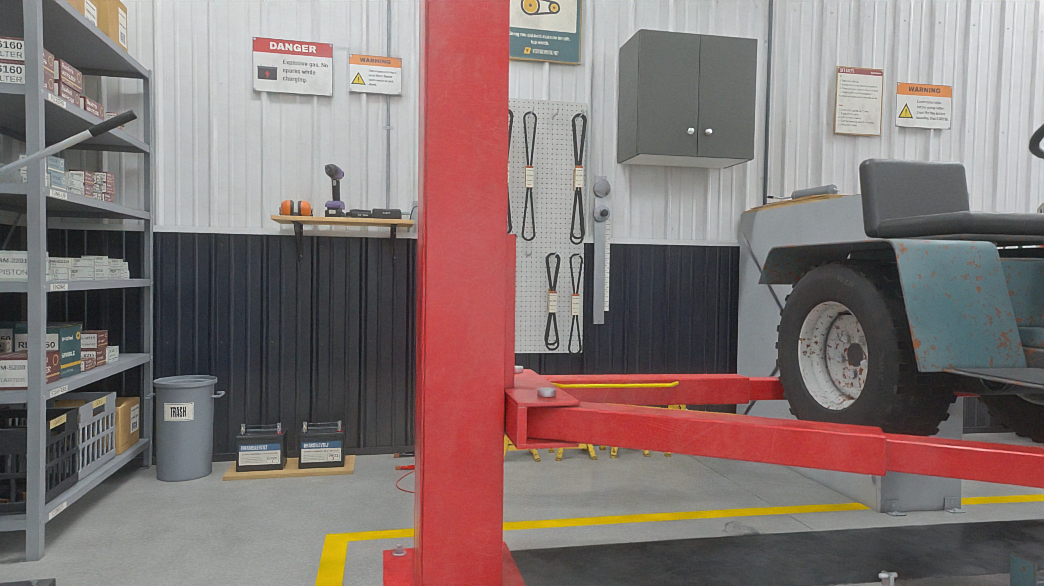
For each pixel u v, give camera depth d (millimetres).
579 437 1757
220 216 3262
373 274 3414
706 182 3756
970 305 1747
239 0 3255
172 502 2702
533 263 3541
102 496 2772
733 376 2368
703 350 3776
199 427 2999
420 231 1948
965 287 1759
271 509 2627
